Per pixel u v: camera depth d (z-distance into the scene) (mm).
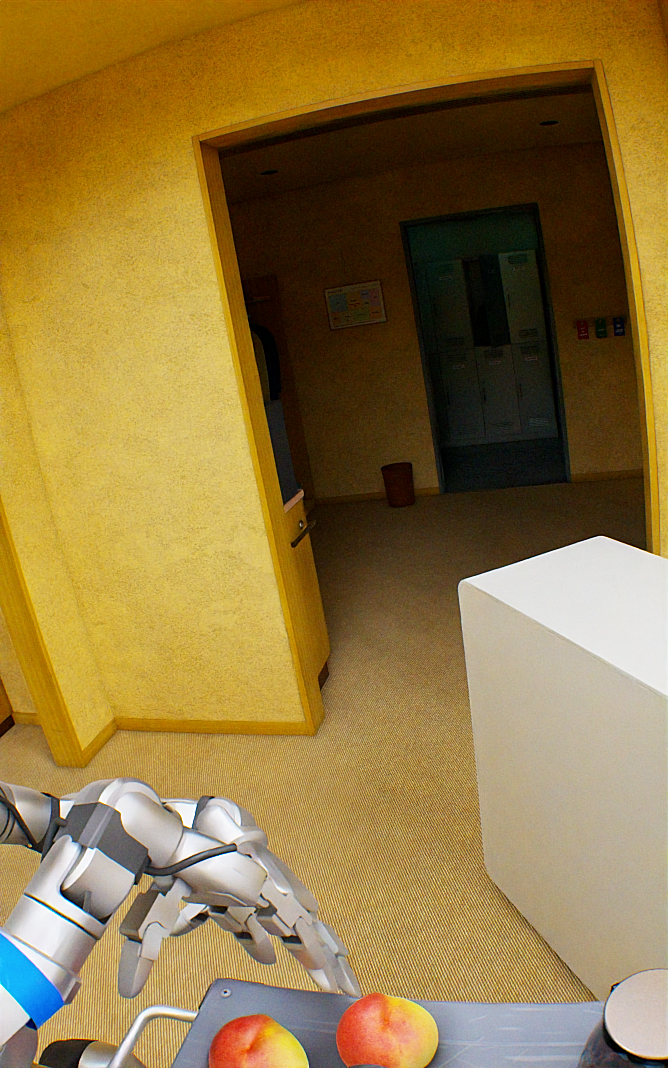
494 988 1437
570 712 1226
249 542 2436
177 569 2546
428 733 2518
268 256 5220
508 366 6632
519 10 1653
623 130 1708
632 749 1067
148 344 2289
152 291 2223
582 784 1237
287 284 5259
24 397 2478
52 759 2724
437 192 4757
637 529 4057
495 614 1414
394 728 2588
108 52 1872
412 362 5226
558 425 7135
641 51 1607
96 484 2518
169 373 2304
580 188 4490
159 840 469
